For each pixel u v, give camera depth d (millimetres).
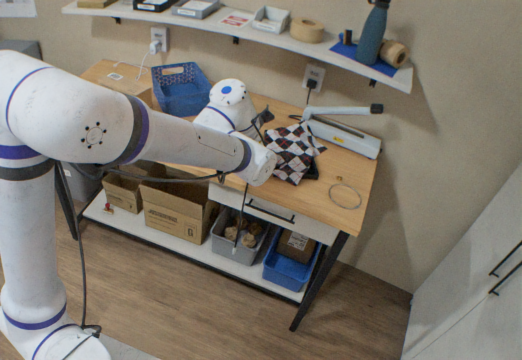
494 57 951
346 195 1304
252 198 1385
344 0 1058
